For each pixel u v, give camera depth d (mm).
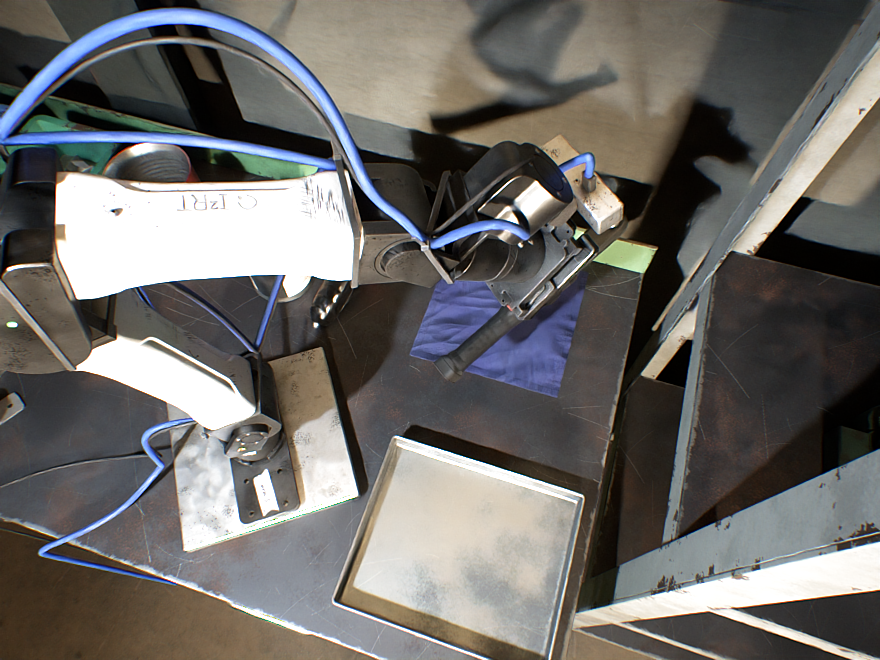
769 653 914
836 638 566
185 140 386
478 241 455
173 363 495
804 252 922
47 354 398
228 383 568
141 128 956
